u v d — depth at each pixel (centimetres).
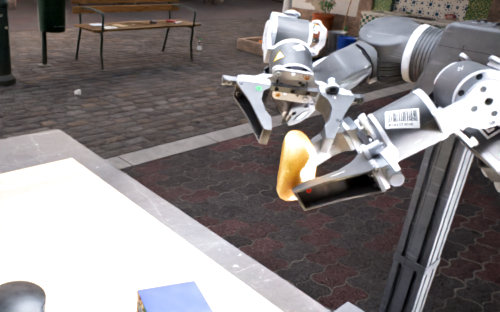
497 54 73.8
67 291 75.9
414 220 92.4
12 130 359.3
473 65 47.1
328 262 230.0
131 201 103.9
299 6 926.1
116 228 93.6
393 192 304.9
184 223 97.4
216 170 317.8
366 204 287.9
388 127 48.1
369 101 499.3
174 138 366.1
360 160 46.8
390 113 48.6
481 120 45.7
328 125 56.1
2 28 446.7
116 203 102.6
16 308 44.9
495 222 277.3
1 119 379.4
